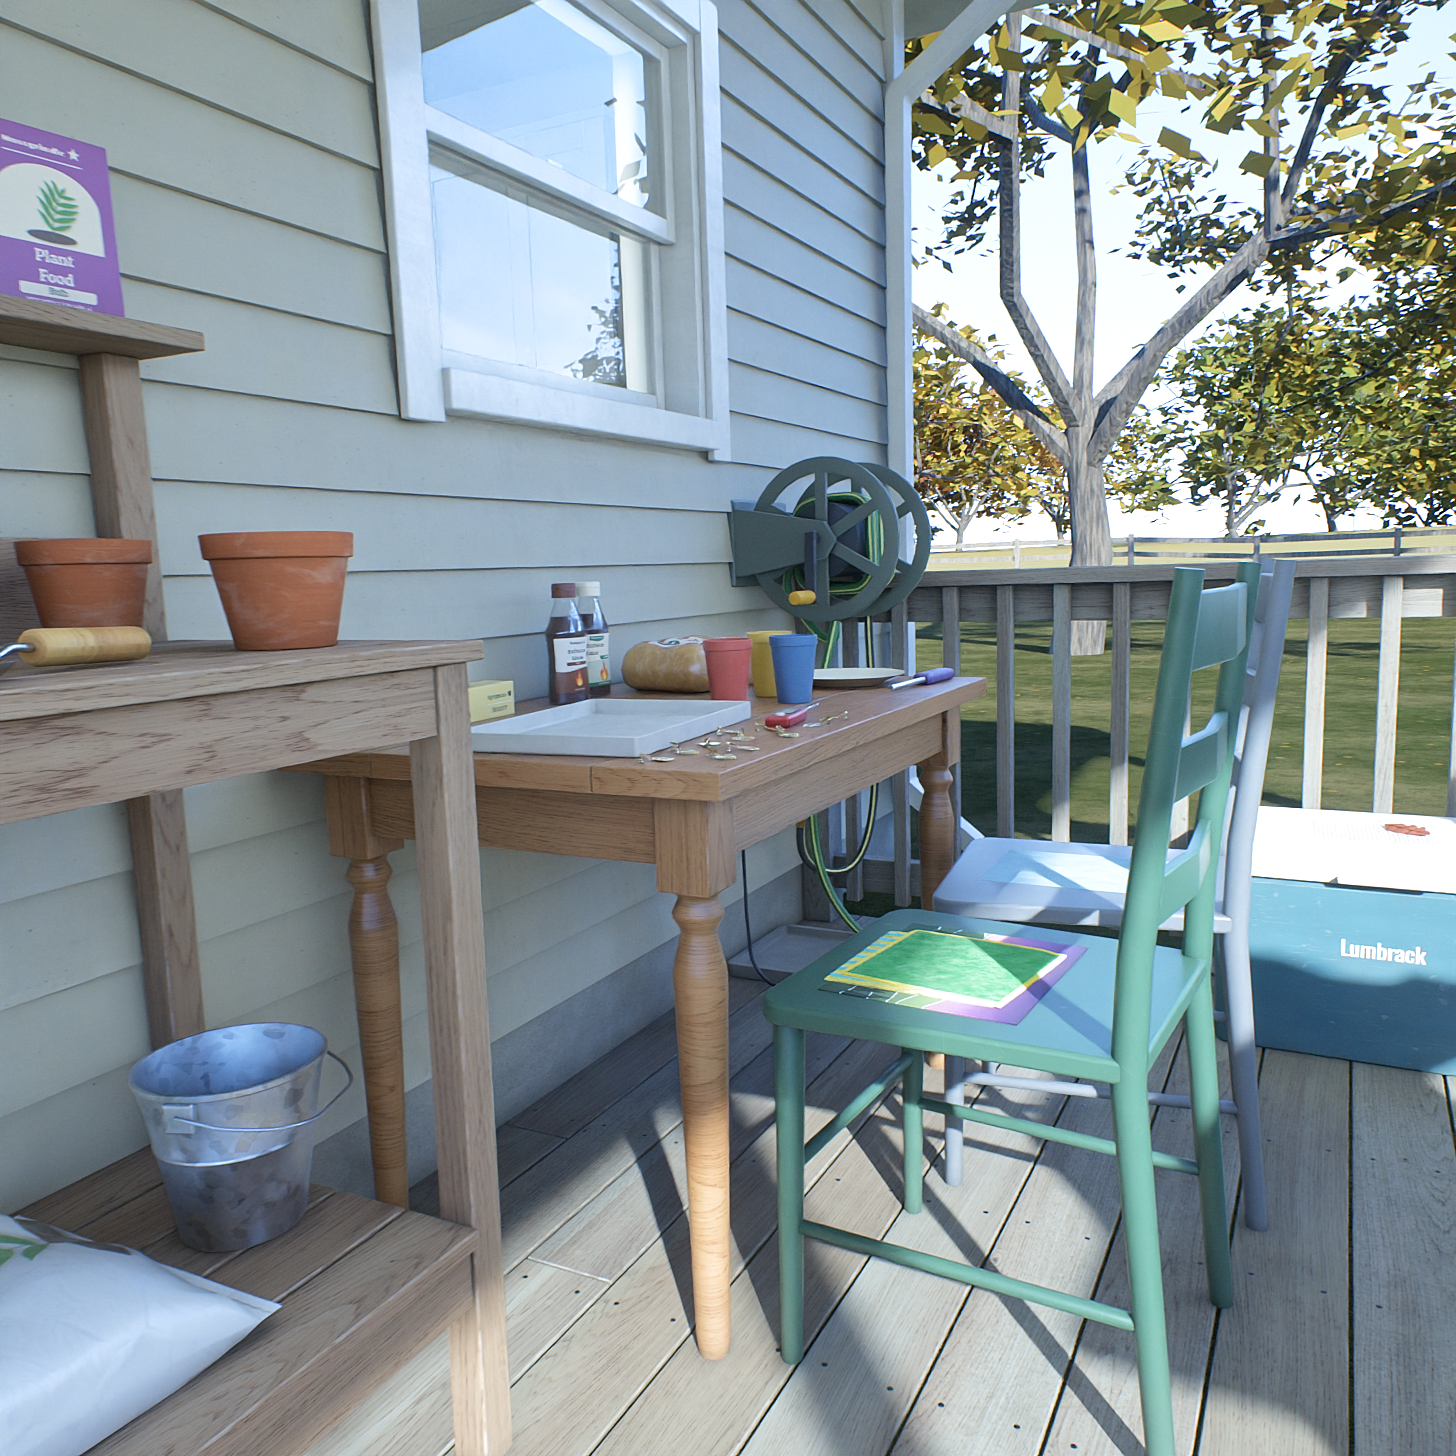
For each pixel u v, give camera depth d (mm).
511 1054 2077
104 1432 945
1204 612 1140
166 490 1443
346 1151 1739
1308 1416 1322
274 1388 1001
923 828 2162
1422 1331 1459
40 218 1194
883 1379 1395
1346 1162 1854
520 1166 1915
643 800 1364
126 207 1385
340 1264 1174
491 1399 1273
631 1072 2255
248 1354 1045
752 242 2784
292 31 1580
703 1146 1390
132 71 1382
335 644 1171
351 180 1687
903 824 3007
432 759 1173
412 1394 1398
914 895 3058
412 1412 1368
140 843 1397
